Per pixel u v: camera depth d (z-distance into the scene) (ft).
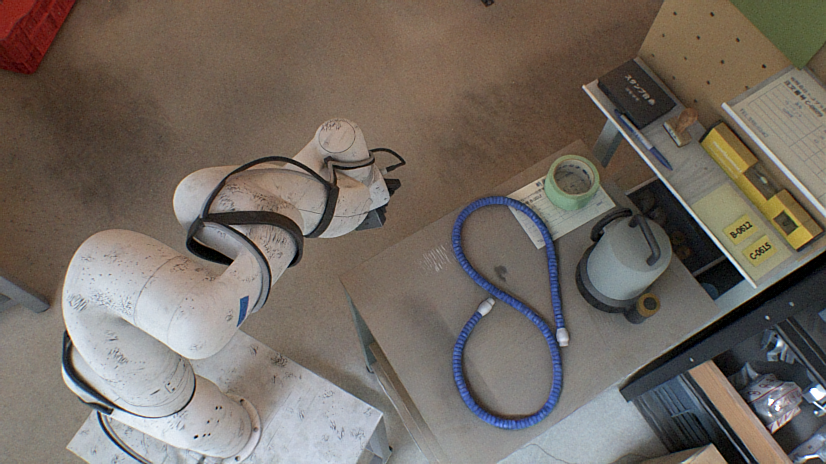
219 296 2.086
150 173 7.627
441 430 3.858
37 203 7.464
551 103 8.055
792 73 2.809
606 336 4.070
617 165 7.722
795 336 3.903
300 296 7.057
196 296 2.070
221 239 2.293
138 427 2.883
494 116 7.974
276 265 2.286
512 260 4.267
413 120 7.941
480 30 8.489
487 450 3.813
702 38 3.281
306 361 6.782
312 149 3.191
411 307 4.148
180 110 7.970
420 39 8.423
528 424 3.821
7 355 6.774
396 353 4.036
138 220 7.391
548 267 4.247
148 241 2.201
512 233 4.340
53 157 7.701
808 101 2.753
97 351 2.198
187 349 2.079
